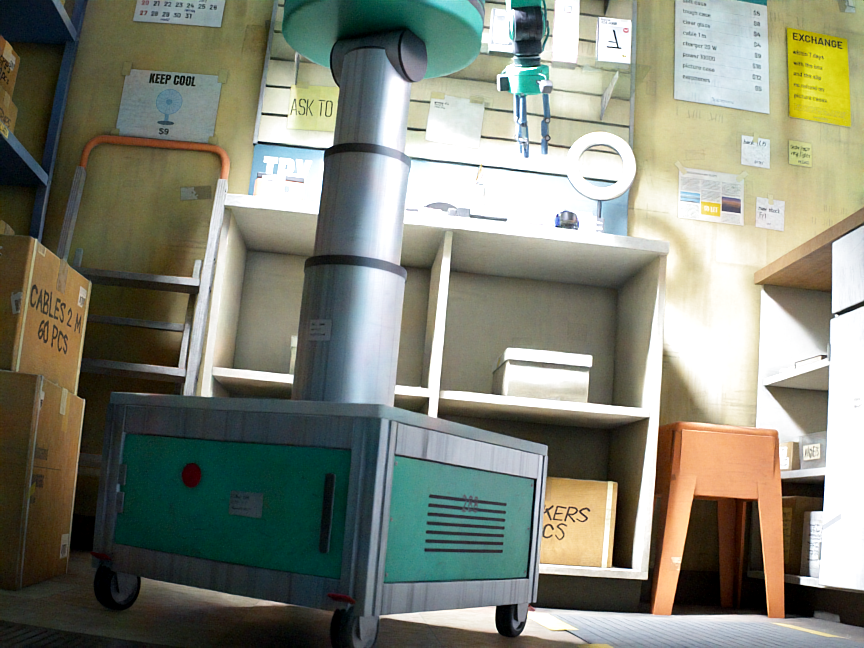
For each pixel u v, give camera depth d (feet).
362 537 4.205
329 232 5.412
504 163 9.553
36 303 5.535
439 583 4.685
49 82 9.391
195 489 4.672
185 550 4.633
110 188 9.267
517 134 8.301
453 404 8.212
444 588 4.725
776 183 9.833
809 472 8.113
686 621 7.066
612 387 9.286
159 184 9.313
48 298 5.725
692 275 9.594
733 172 9.811
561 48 9.149
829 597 7.696
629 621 6.865
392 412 4.348
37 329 5.585
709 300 9.567
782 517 8.709
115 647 3.708
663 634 6.096
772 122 9.944
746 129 9.903
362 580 4.166
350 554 4.215
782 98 10.001
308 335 5.313
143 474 4.838
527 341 9.292
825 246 8.093
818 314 9.510
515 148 9.587
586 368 8.064
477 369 9.211
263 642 4.479
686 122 9.857
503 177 9.542
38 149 9.271
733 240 9.690
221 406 4.676
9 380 5.188
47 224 9.160
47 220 9.166
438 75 6.212
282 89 9.497
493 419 9.147
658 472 8.287
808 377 8.678
